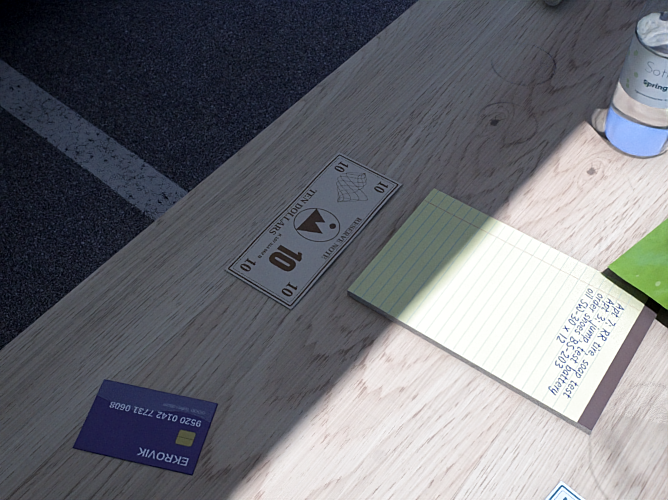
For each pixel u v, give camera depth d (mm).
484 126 761
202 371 605
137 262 665
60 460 563
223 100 2036
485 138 752
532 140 750
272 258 666
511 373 597
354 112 772
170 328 628
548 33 843
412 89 791
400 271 652
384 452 567
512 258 660
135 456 564
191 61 2125
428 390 596
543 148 744
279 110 2015
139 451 566
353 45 2166
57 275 1713
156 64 2117
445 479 556
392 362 610
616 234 684
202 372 605
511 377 595
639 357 614
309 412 586
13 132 1967
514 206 702
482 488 552
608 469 561
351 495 549
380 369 607
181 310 637
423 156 738
